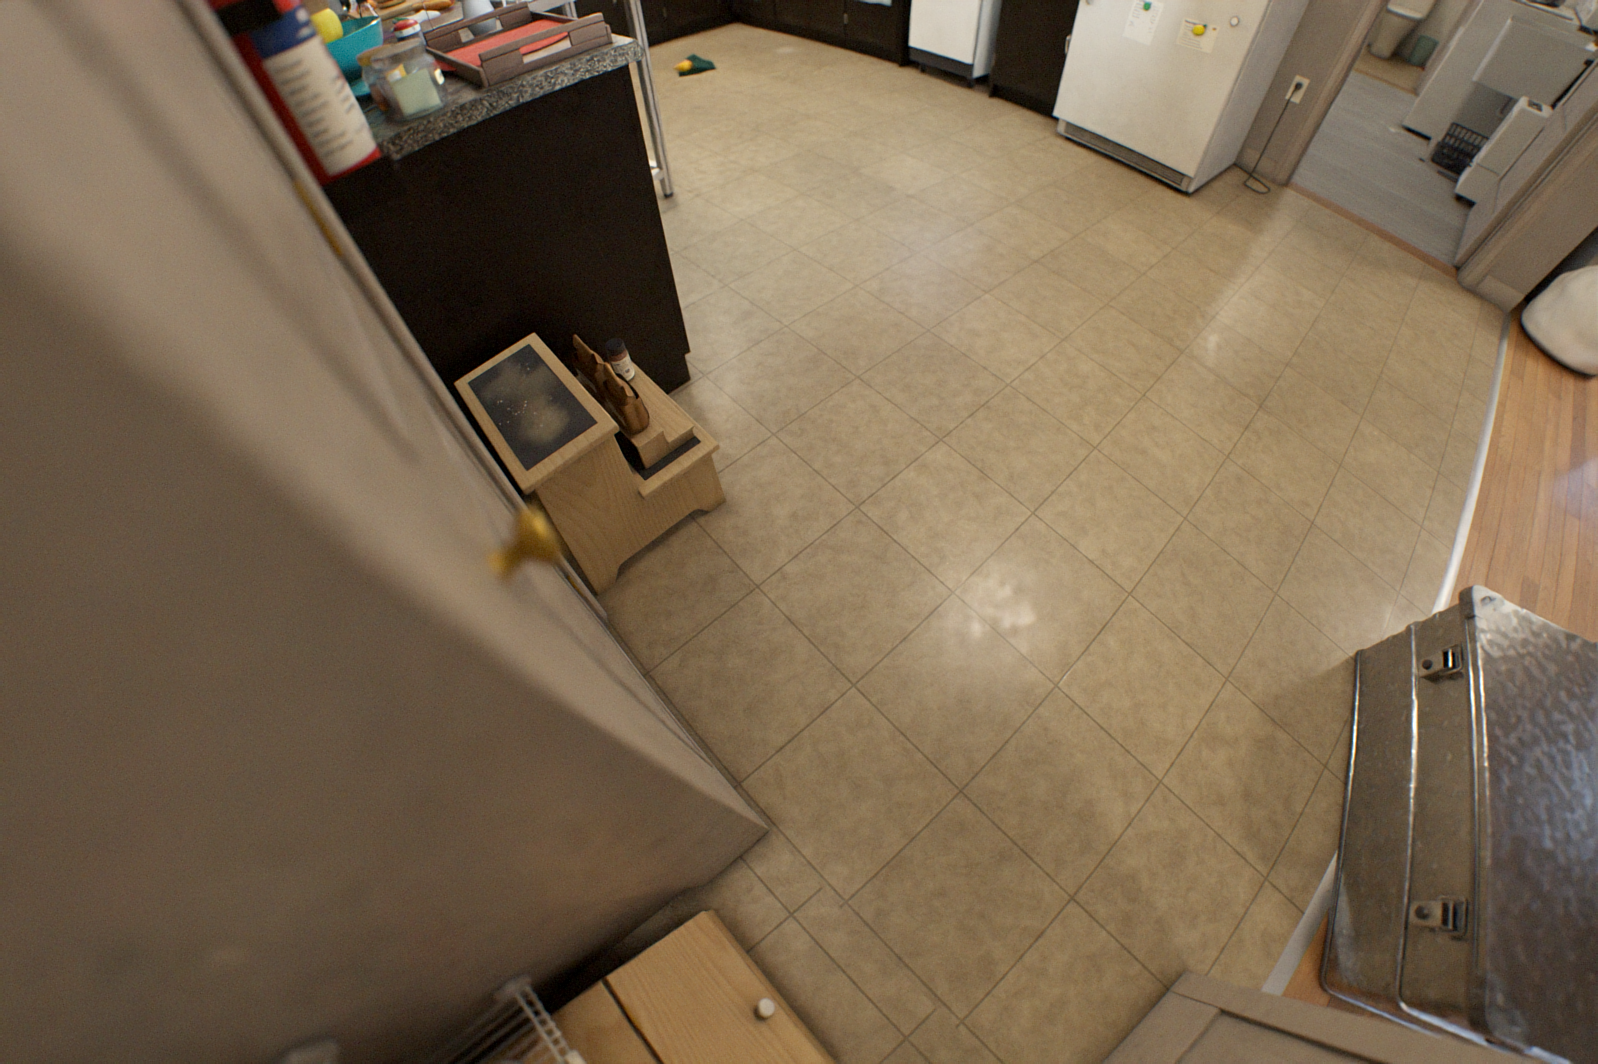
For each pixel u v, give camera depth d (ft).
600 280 4.098
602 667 1.613
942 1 8.490
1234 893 3.041
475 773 0.684
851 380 5.437
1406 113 10.761
